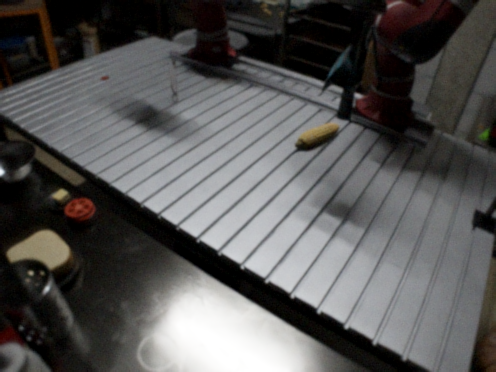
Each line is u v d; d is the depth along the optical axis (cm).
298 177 96.8
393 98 112.7
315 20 191.0
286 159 104.2
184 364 55.8
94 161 96.8
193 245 83.2
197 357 56.9
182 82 138.4
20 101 122.1
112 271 68.5
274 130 114.5
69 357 54.7
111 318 60.9
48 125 110.1
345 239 80.7
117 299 63.9
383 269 74.6
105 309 62.1
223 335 60.2
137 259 71.3
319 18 194.9
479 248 80.6
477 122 197.9
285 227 82.5
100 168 94.6
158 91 131.9
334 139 115.2
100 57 156.8
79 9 383.2
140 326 60.3
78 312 61.1
